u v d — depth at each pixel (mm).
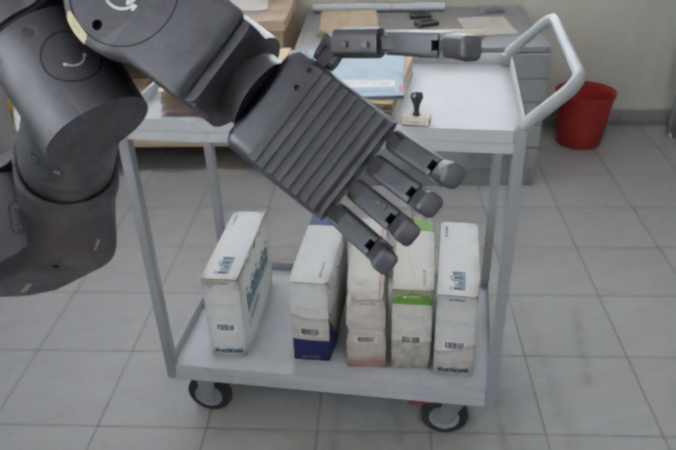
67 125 428
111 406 1909
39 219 581
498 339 1551
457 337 1668
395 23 3018
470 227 1868
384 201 410
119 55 404
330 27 2856
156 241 2662
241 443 1780
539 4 3236
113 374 2021
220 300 1725
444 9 3171
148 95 1569
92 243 624
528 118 1278
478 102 1499
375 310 1670
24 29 433
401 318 1676
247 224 1919
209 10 394
